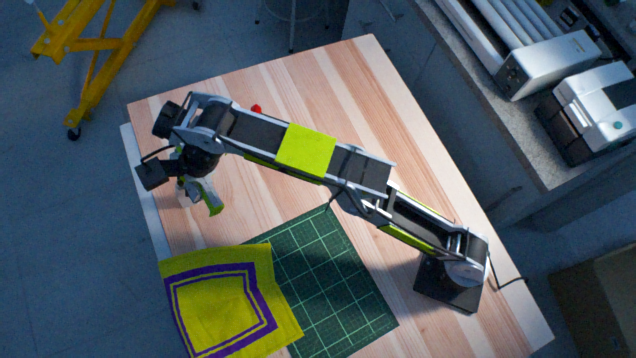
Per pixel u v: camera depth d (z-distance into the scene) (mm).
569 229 1861
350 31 1561
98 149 1768
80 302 1502
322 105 1007
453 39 1034
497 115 953
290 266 837
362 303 822
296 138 597
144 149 909
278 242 854
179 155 681
